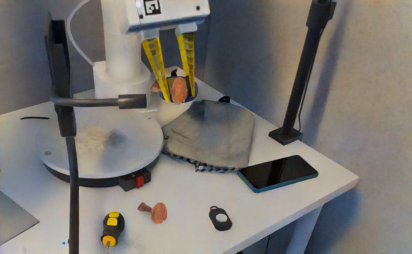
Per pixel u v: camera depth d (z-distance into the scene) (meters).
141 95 0.520
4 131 0.928
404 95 0.853
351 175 0.858
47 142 0.823
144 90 0.971
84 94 1.057
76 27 0.988
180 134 0.895
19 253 0.636
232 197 0.797
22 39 0.932
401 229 0.984
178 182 0.823
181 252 0.694
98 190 0.798
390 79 0.862
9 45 0.924
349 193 1.061
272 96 1.133
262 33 1.074
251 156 0.893
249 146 0.870
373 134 0.942
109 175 0.767
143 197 0.788
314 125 1.061
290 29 1.003
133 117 0.900
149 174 0.797
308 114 1.062
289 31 1.007
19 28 0.915
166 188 0.809
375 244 1.061
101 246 0.698
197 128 0.920
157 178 0.829
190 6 0.594
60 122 0.608
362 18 0.857
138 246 0.700
